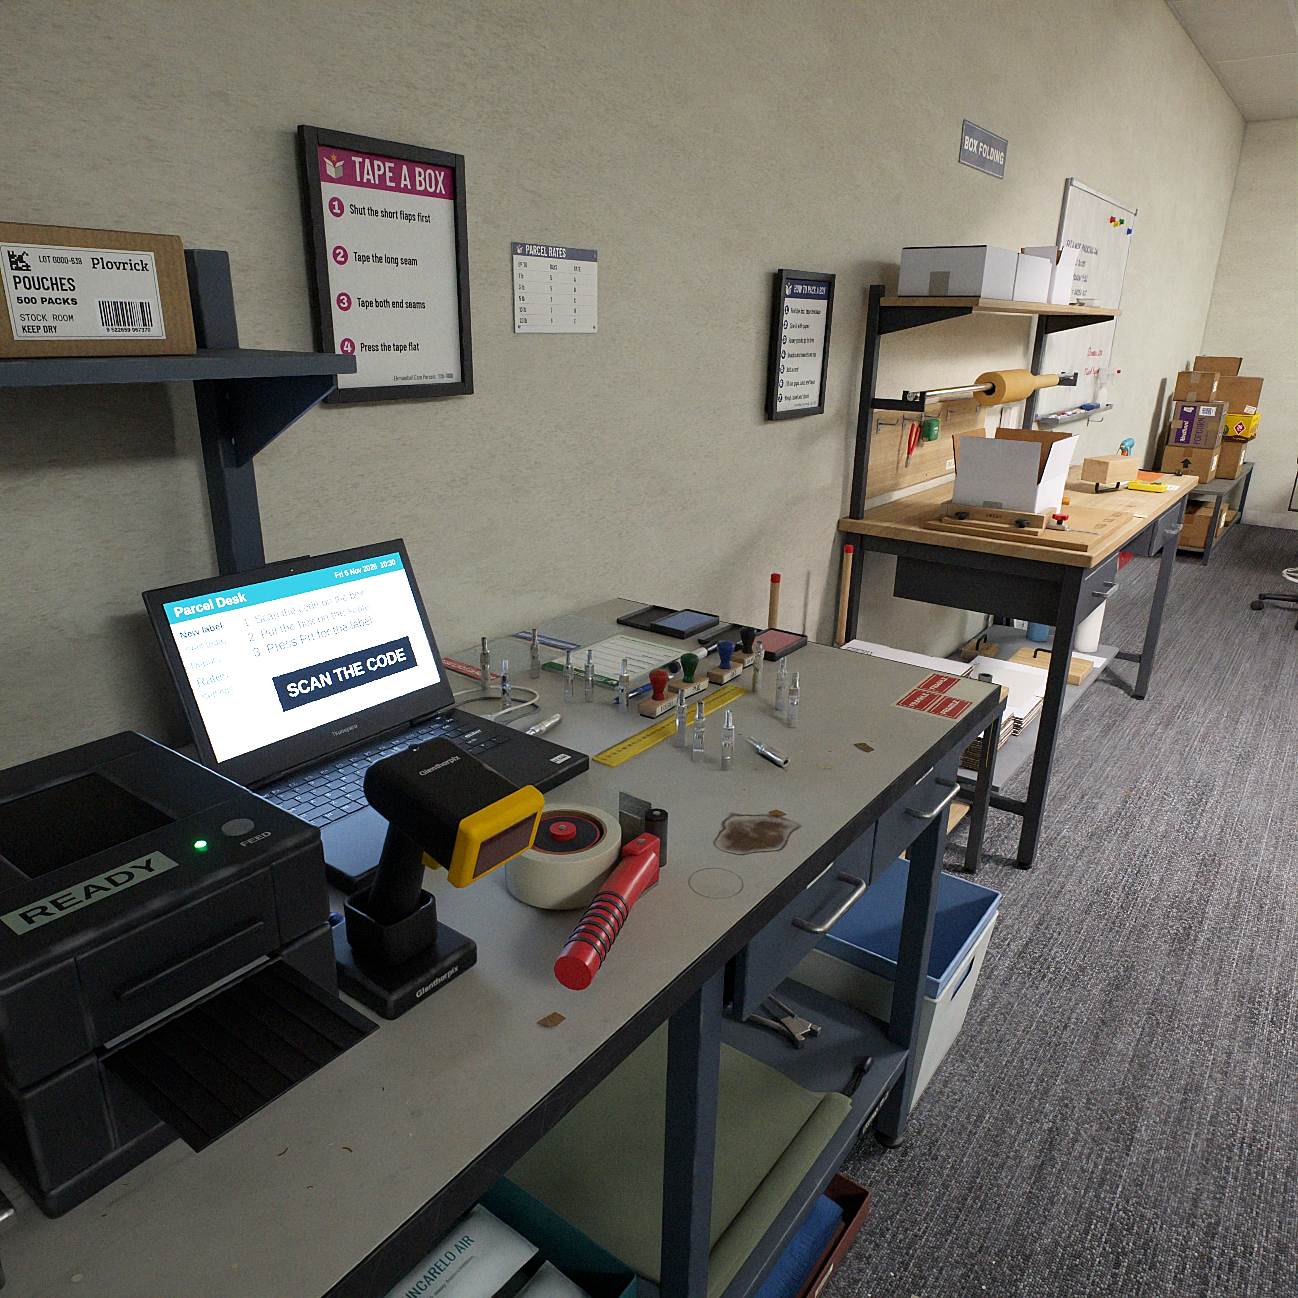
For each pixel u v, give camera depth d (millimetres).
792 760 1137
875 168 2298
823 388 2264
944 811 1432
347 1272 520
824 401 2283
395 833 681
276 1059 543
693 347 1851
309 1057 543
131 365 771
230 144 1060
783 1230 1254
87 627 1047
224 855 594
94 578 1042
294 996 594
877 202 2344
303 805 966
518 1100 636
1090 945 2201
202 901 571
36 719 1025
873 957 1646
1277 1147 1665
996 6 2672
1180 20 4346
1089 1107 1744
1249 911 2340
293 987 602
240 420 1049
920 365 2782
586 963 708
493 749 1101
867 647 2458
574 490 1657
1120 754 3190
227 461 1068
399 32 1198
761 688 1359
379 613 1149
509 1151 616
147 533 1078
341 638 1104
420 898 754
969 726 1294
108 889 557
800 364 2164
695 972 779
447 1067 663
